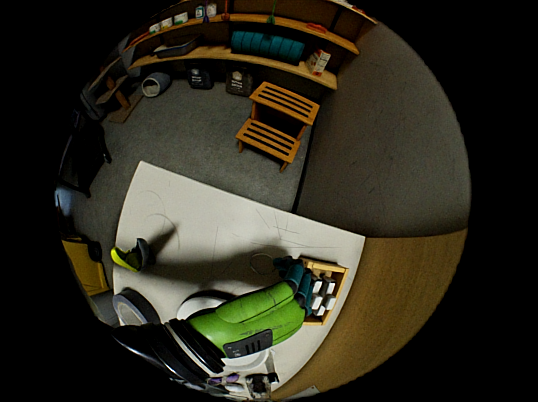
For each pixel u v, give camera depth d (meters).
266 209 0.264
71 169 0.831
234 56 0.764
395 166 0.254
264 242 0.251
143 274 0.208
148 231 0.230
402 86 0.202
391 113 0.273
